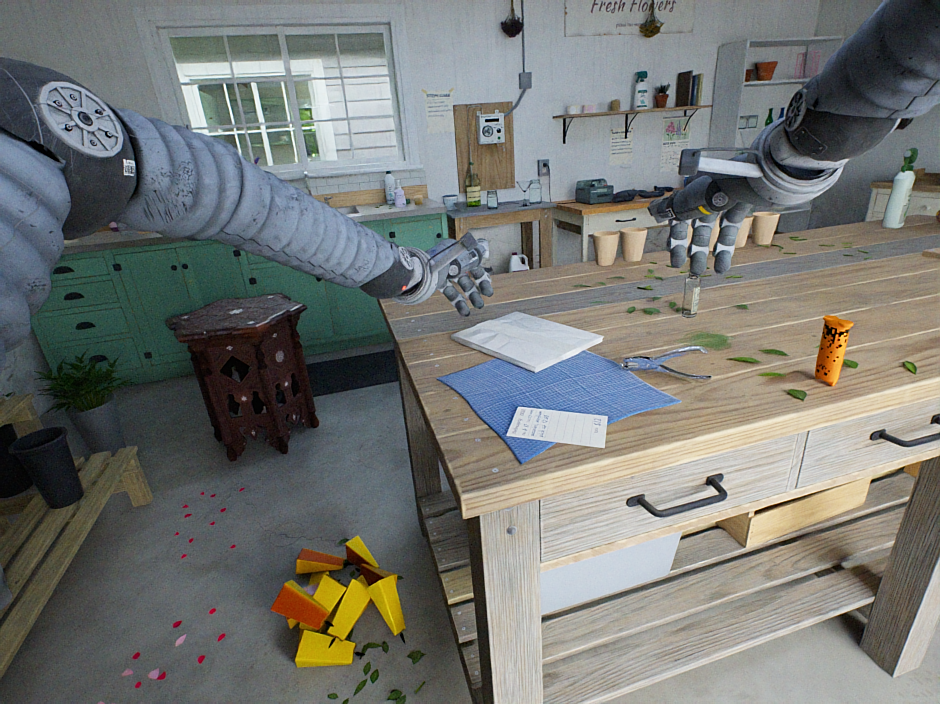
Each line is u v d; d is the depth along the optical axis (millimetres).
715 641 1169
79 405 2241
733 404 776
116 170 321
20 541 1561
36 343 2957
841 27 3982
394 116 3615
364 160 3664
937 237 1645
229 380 2187
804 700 1203
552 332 1068
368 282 673
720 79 4035
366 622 1483
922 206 3273
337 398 2820
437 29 3421
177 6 2989
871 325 1020
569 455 684
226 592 1621
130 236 2961
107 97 3059
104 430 2244
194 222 407
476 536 726
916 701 1184
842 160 479
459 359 1006
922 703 1179
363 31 3376
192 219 404
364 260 601
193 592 1631
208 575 1692
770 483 834
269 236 479
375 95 5241
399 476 2121
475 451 708
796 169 526
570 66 3751
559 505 718
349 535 1820
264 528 1885
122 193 335
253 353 2158
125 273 2895
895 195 1773
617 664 1135
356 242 581
